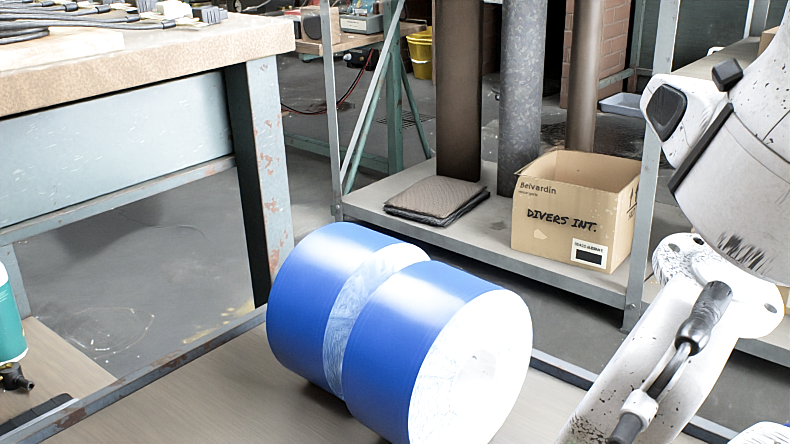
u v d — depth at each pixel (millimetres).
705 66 1626
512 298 539
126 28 673
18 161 635
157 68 653
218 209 2570
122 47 628
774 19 3283
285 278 588
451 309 496
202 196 2687
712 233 297
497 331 537
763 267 288
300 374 608
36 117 637
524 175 1885
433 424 511
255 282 864
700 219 301
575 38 2038
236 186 2768
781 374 1613
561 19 3974
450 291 514
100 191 700
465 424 542
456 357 508
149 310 1953
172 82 728
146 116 716
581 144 2147
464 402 552
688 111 329
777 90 272
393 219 2201
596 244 1834
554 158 2082
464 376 570
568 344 1745
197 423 608
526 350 577
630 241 1925
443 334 489
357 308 575
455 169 2404
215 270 2150
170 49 657
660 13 1467
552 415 603
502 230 2102
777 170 271
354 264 565
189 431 599
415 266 550
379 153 3063
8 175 632
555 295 1955
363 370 514
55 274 2160
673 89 345
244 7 2851
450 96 2308
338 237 601
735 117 287
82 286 2088
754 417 1487
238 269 2151
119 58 624
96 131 682
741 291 337
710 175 297
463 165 2400
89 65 606
